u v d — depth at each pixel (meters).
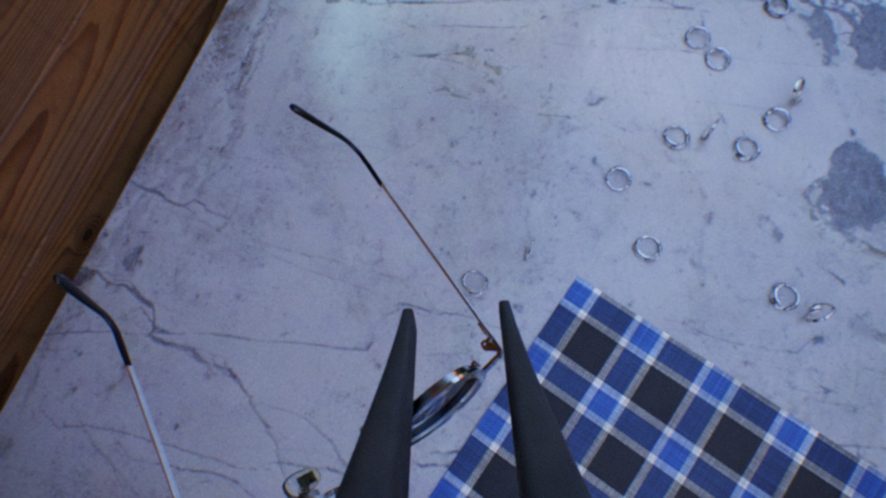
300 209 0.560
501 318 0.198
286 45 0.609
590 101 0.565
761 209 0.524
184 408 0.520
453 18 0.601
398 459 0.154
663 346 0.499
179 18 0.741
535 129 0.562
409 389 0.181
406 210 0.551
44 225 0.660
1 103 0.564
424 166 0.561
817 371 0.486
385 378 0.178
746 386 0.486
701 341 0.499
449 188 0.553
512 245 0.534
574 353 0.503
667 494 0.469
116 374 0.533
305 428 0.507
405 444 0.164
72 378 0.535
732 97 0.554
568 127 0.560
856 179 0.525
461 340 0.516
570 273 0.523
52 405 0.530
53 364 0.540
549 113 0.565
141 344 0.538
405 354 0.187
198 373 0.527
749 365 0.491
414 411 0.191
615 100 0.563
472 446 0.491
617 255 0.524
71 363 0.539
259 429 0.510
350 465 0.151
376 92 0.586
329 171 0.568
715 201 0.530
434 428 0.216
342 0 0.618
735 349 0.495
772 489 0.464
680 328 0.503
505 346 0.186
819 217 0.518
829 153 0.533
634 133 0.553
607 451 0.481
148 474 0.508
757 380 0.488
